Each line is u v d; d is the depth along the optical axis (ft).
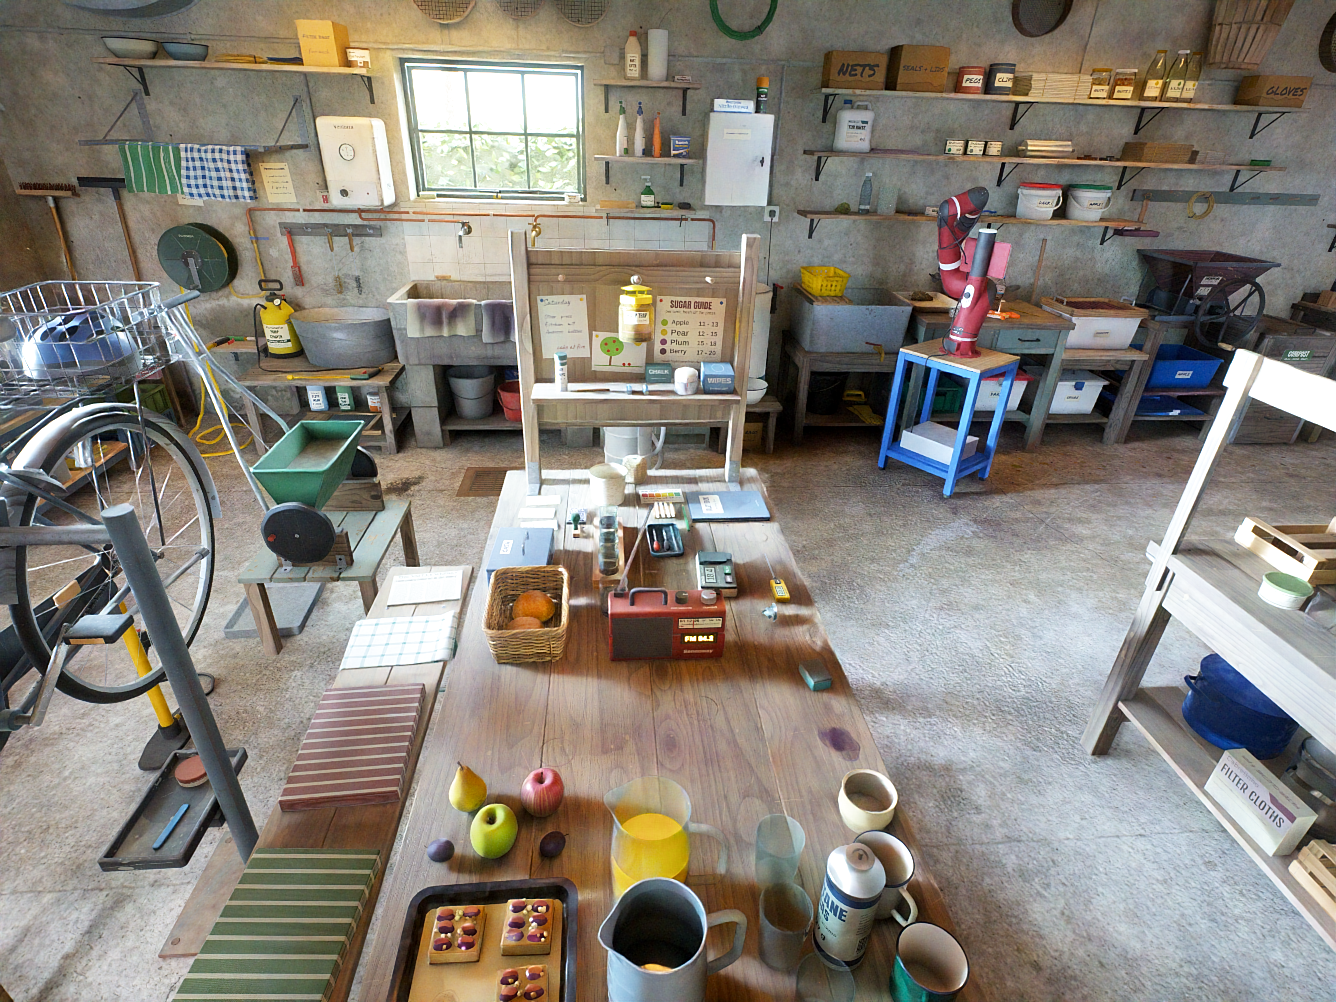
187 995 3.588
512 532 5.590
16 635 4.587
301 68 11.183
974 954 5.431
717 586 5.196
